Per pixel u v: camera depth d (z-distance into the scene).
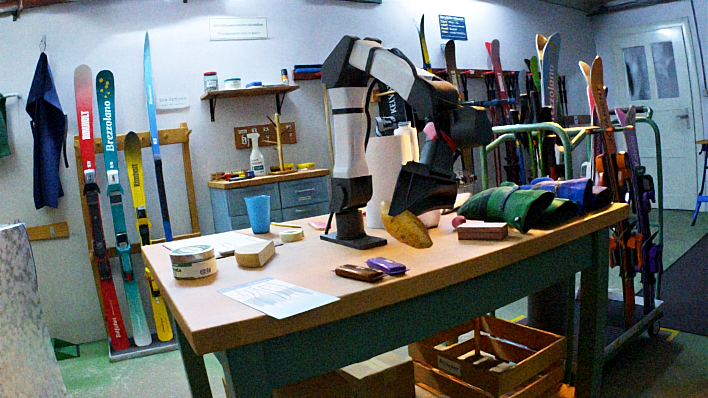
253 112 2.990
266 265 0.948
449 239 1.013
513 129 1.559
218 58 2.860
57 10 2.319
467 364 1.238
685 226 3.573
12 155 2.233
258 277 0.859
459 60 3.833
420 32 3.515
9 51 2.181
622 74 4.654
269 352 0.716
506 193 1.039
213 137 2.866
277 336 0.660
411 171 0.802
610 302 1.987
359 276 0.777
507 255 0.886
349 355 0.787
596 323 1.146
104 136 2.456
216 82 2.756
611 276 2.738
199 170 2.828
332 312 0.702
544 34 4.419
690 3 3.735
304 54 3.152
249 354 0.679
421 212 0.854
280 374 0.725
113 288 2.374
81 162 2.421
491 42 3.886
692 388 1.311
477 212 1.095
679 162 4.193
